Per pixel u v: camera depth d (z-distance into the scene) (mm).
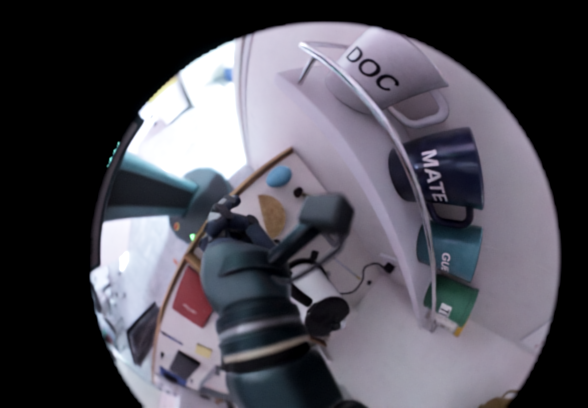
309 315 268
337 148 103
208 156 634
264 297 68
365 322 557
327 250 497
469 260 100
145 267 520
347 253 541
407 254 169
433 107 58
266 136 357
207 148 600
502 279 110
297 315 81
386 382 319
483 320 201
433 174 77
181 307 284
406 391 253
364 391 333
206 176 545
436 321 284
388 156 114
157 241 576
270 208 347
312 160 339
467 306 159
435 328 327
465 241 105
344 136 89
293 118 220
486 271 146
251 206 346
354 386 368
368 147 101
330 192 427
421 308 273
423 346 333
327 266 515
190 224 578
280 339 55
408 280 205
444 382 194
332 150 256
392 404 242
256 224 116
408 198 126
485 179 72
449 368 216
